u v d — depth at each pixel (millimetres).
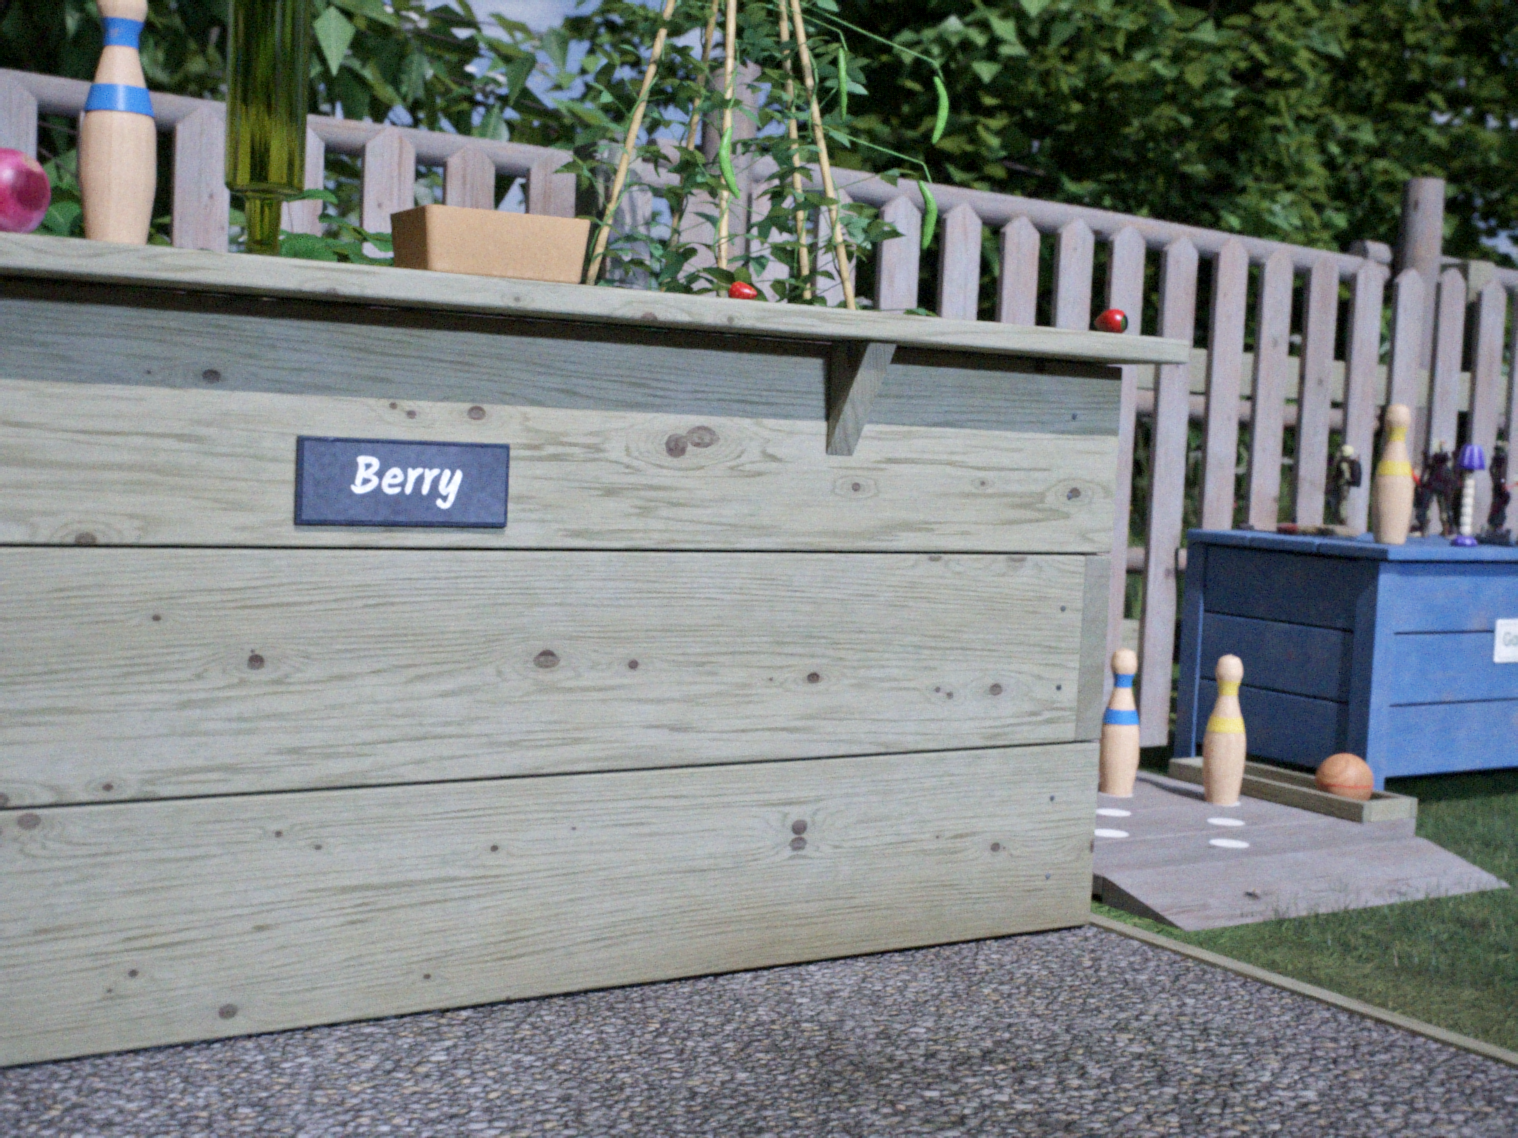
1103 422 2313
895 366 2140
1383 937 2379
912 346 2136
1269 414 3576
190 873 1758
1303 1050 1922
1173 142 6790
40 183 1598
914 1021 1958
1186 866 2559
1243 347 7365
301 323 1772
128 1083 1673
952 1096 1739
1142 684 3459
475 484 1870
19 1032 1687
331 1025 1857
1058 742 2340
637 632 1990
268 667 1782
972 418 2204
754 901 2096
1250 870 2586
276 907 1805
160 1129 1570
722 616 2044
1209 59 6113
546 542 1925
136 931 1736
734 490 2040
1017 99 6760
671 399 1989
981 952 2236
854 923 2172
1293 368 3628
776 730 2093
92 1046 1723
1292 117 6118
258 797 1788
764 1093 1723
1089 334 2177
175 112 3154
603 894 1993
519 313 1851
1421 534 3568
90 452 1680
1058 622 2300
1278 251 3555
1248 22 7994
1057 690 2308
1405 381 3773
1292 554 3266
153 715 1728
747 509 2050
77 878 1704
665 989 2029
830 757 2153
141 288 1736
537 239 1813
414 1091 1686
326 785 1822
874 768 2169
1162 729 3493
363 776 1841
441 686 1877
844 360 2070
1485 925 2463
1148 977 2163
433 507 1848
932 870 2226
